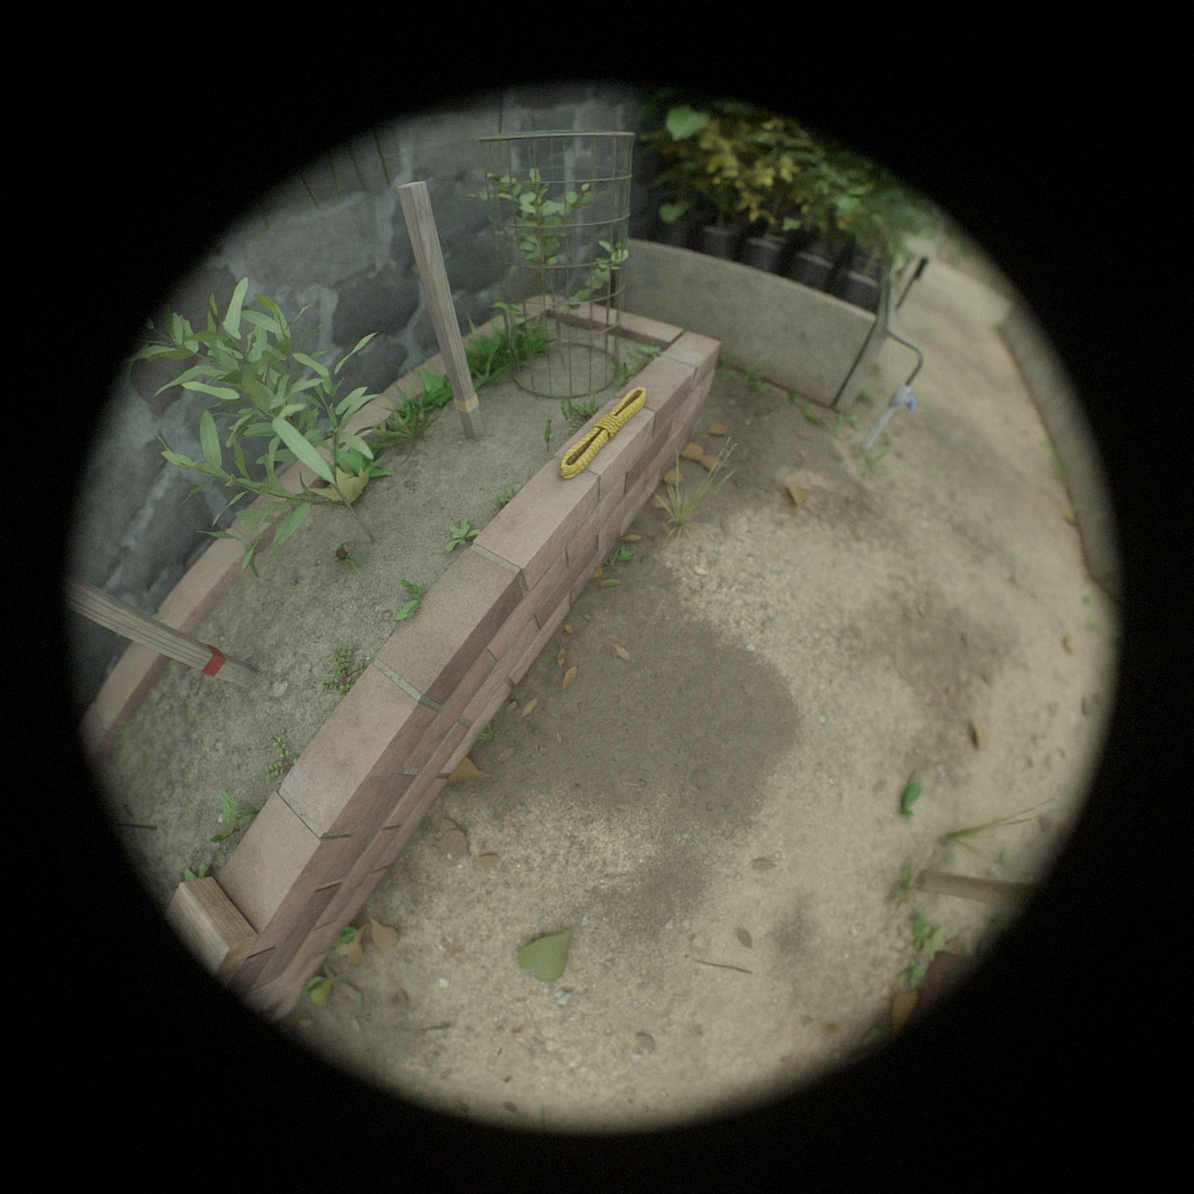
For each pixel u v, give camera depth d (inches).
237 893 13.60
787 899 24.99
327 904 18.46
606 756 30.37
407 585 21.53
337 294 23.23
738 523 41.13
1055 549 41.81
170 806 16.06
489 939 23.74
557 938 23.60
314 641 21.36
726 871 26.21
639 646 34.59
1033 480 49.19
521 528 23.64
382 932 23.09
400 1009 20.63
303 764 16.99
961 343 74.88
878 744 30.26
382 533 25.00
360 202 19.62
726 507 42.11
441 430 29.84
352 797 16.61
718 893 25.48
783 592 37.29
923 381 60.27
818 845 26.74
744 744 30.77
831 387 48.82
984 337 80.72
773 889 25.44
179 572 22.72
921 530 41.83
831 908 24.36
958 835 24.62
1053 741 28.99
